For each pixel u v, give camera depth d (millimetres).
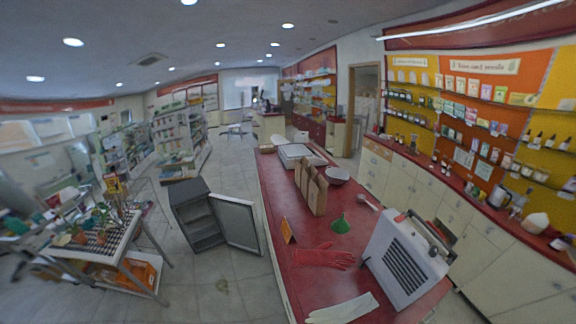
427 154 1622
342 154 3922
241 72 7267
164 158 2716
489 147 653
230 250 1579
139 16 657
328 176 1017
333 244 617
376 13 1319
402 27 1233
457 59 723
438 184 1159
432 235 360
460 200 857
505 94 360
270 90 8380
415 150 1573
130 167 2565
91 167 1834
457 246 798
